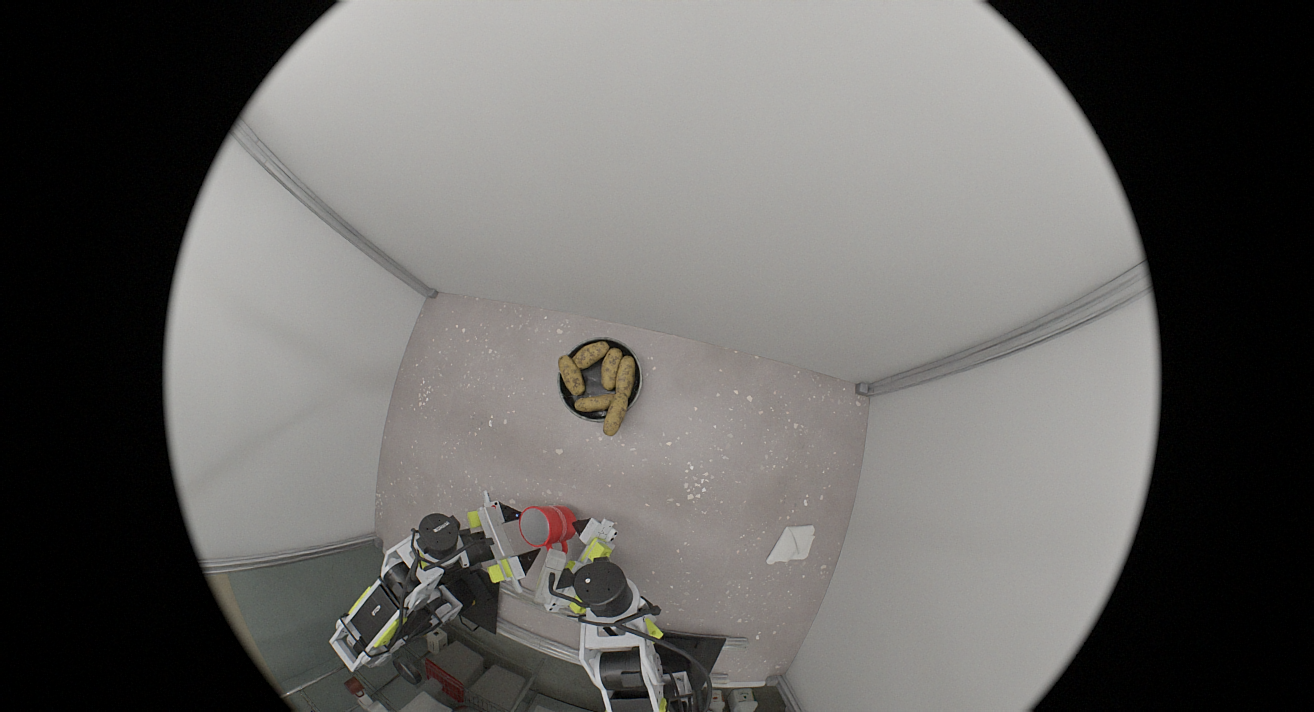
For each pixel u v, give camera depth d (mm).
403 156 190
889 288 287
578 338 690
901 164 131
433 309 720
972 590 157
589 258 431
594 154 223
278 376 221
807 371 670
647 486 611
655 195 272
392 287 570
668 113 166
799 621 515
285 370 243
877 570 403
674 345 685
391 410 644
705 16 72
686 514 596
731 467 620
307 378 319
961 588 181
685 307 531
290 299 227
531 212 329
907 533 370
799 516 589
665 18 78
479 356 681
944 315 274
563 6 62
